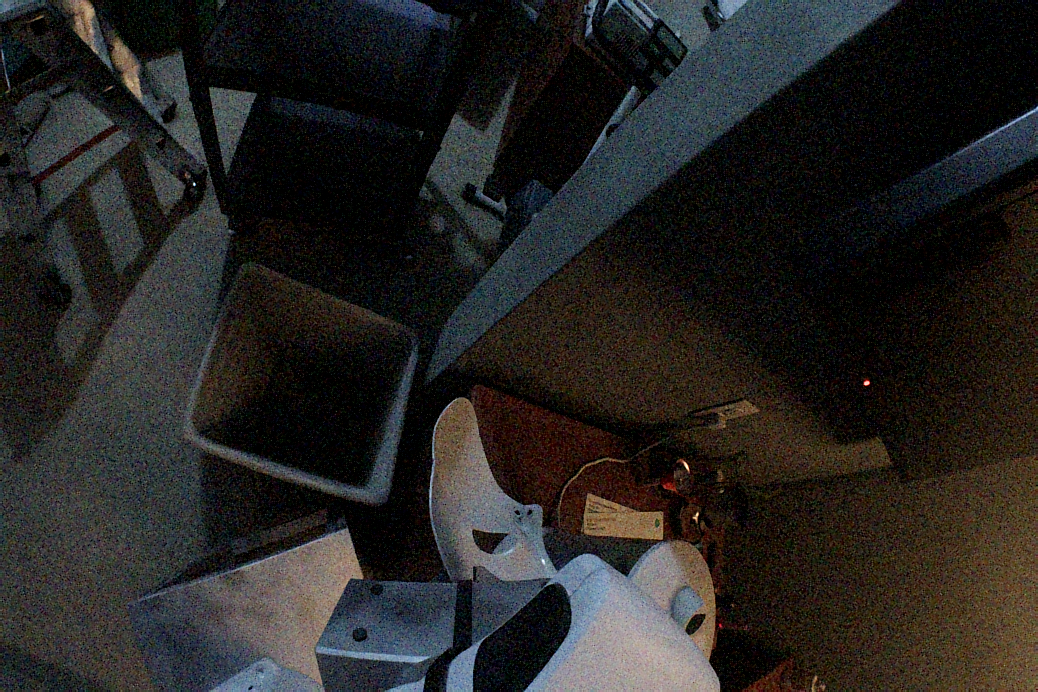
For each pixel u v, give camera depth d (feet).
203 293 3.008
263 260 3.477
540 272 1.259
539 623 0.245
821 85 0.461
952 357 0.477
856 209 0.394
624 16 3.292
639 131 0.930
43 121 1.764
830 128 0.521
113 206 2.416
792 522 3.530
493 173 5.497
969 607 1.464
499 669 0.232
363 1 2.457
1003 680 0.965
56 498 1.606
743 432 2.255
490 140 5.908
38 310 1.732
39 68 1.660
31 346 1.645
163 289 2.731
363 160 3.800
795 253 0.486
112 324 2.311
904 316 0.436
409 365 2.395
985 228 0.239
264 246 3.510
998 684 0.987
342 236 4.094
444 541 0.613
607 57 3.775
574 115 4.393
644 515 2.256
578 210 1.135
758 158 0.643
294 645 1.275
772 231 0.800
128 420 2.283
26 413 1.526
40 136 1.749
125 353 2.370
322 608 1.404
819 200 0.672
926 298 0.383
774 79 0.524
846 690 2.192
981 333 0.385
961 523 1.790
